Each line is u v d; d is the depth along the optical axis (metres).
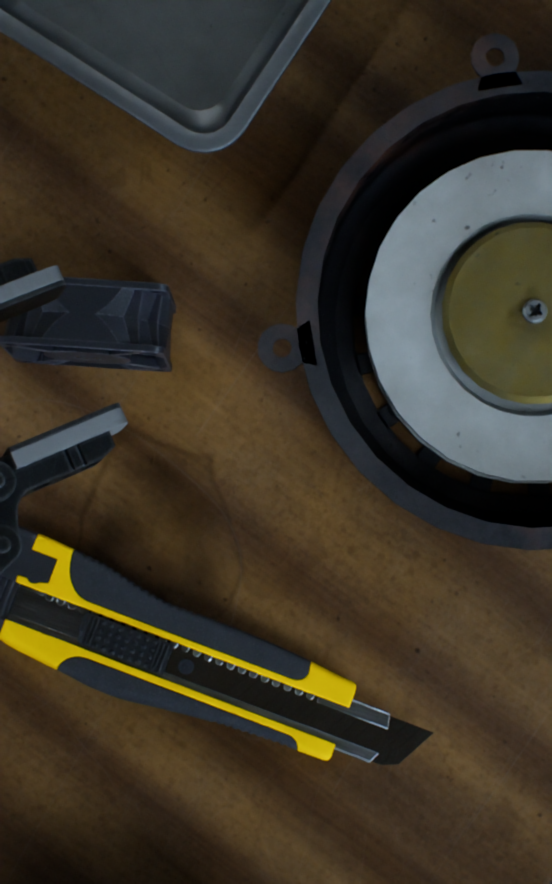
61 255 0.852
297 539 0.841
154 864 0.831
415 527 0.841
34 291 0.668
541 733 0.834
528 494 0.842
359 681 0.836
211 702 0.818
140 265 0.851
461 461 0.818
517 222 0.831
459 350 0.816
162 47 0.855
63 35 0.855
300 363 0.805
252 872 0.830
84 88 0.858
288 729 0.817
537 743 0.834
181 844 0.831
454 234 0.826
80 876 0.831
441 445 0.819
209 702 0.818
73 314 0.790
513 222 0.831
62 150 0.856
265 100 0.830
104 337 0.789
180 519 0.842
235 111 0.826
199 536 0.842
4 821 0.833
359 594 0.839
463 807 0.832
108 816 0.832
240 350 0.848
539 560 0.840
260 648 0.820
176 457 0.844
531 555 0.840
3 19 0.830
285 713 0.820
